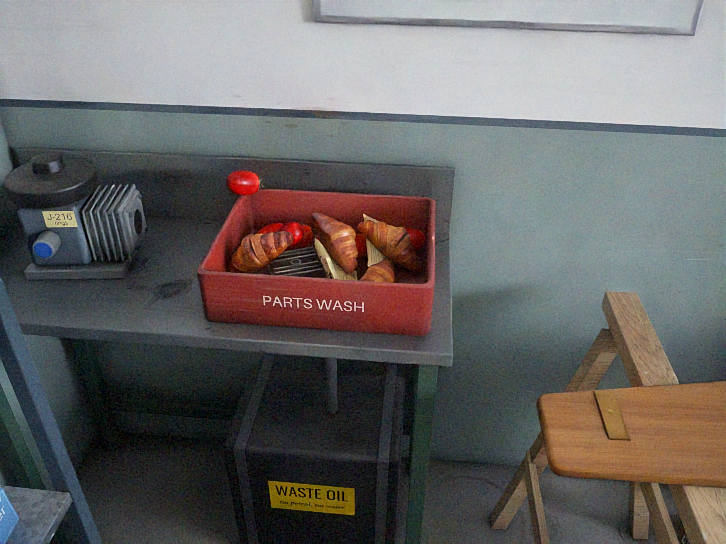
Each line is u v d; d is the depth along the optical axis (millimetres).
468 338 1635
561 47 1218
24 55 1335
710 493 955
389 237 1260
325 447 1408
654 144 1304
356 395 1543
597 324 1569
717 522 914
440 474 1858
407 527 1419
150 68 1324
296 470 1423
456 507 1765
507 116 1304
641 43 1198
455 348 1658
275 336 1136
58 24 1291
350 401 1526
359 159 1390
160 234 1432
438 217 1423
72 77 1352
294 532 1556
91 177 1222
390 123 1337
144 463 1883
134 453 1914
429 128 1335
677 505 981
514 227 1444
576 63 1231
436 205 1407
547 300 1545
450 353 1101
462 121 1319
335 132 1361
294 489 1461
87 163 1256
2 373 1485
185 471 1860
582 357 1631
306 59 1281
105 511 1744
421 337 1137
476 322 1604
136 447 1933
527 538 1685
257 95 1333
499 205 1417
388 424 1462
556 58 1230
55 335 1171
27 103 1396
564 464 970
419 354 1105
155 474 1850
